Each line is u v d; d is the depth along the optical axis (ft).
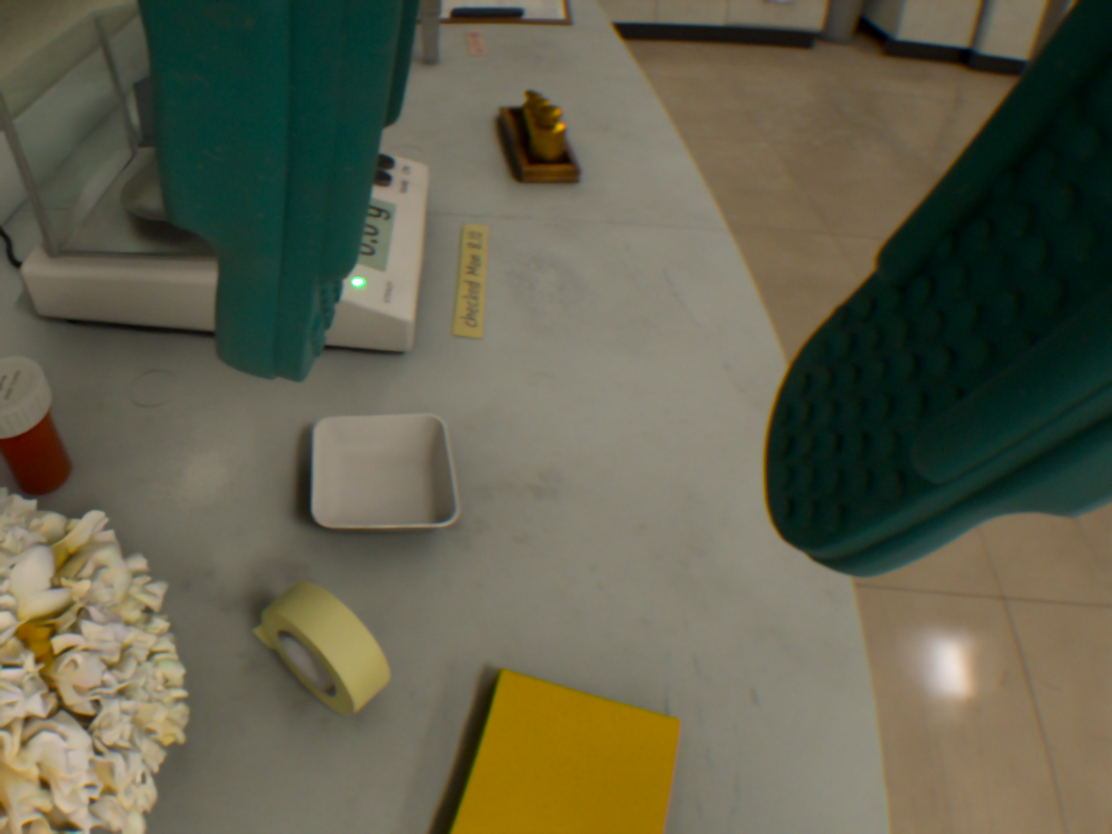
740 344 0.956
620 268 1.211
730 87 6.390
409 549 0.943
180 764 0.810
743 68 6.632
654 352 1.027
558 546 0.849
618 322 1.110
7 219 2.205
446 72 2.174
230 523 1.092
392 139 1.905
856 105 5.269
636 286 1.158
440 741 0.717
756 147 5.393
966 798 1.338
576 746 0.616
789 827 0.443
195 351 1.450
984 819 1.221
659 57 7.470
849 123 5.095
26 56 2.268
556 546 0.851
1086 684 1.199
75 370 1.524
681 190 1.319
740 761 0.527
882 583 2.280
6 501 0.832
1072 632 1.389
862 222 4.094
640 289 1.148
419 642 0.829
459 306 1.292
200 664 0.917
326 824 0.690
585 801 0.566
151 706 0.727
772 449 0.185
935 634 1.921
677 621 0.691
